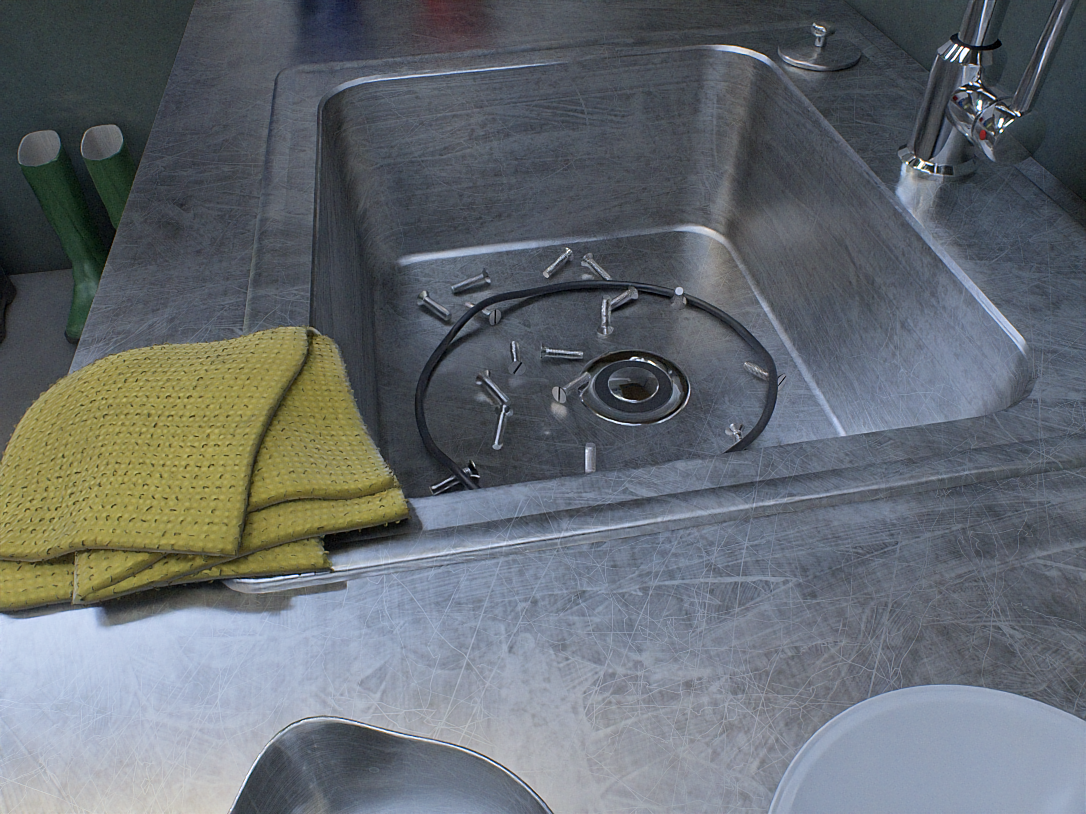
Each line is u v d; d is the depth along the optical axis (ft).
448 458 2.015
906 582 1.147
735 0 2.699
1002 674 1.049
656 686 1.048
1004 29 1.991
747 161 2.540
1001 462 1.278
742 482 1.268
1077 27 1.776
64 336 6.348
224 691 1.057
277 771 0.600
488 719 1.023
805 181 2.202
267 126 2.149
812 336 2.237
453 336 2.384
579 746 0.997
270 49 2.502
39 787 0.977
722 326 2.423
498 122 2.471
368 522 1.203
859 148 1.983
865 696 1.033
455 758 0.594
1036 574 1.151
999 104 1.658
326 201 1.993
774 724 1.010
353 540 1.208
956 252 1.676
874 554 1.180
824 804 0.895
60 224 6.117
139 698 1.052
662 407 2.189
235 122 2.169
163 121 2.182
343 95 2.311
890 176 1.889
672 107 2.530
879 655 1.071
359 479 1.257
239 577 1.163
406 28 2.594
